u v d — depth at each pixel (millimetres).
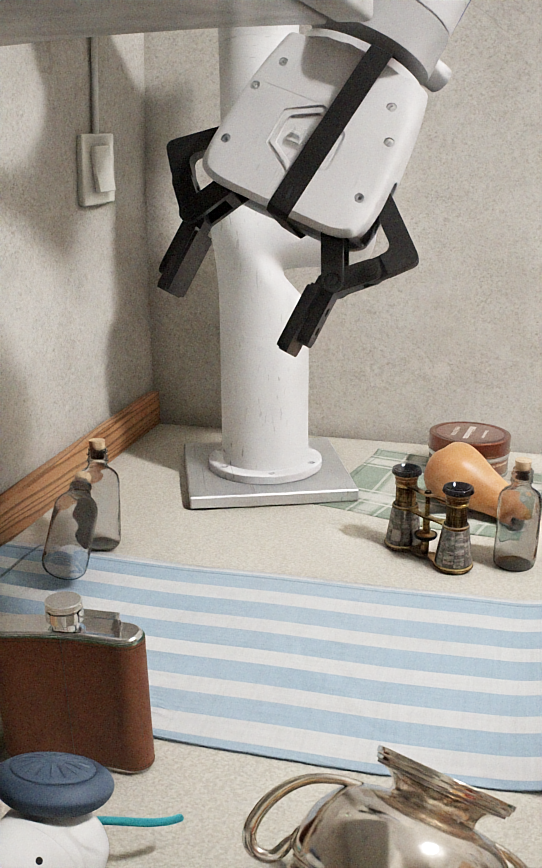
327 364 1170
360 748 574
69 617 524
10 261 861
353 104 473
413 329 1127
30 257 898
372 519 932
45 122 894
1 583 788
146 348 1210
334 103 476
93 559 833
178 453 1124
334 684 645
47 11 370
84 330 1030
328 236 497
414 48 478
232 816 517
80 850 404
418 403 1155
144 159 1144
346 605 755
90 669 530
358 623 728
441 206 1072
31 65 851
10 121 829
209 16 412
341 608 751
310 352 1171
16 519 884
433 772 389
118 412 1132
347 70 482
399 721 601
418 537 834
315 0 370
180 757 570
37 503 924
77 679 534
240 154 493
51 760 420
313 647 694
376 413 1173
